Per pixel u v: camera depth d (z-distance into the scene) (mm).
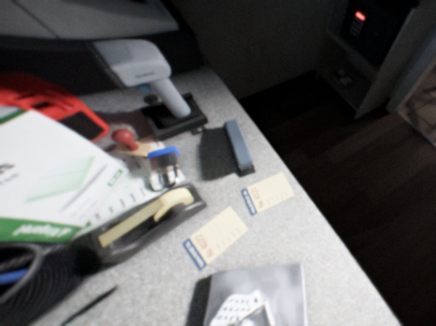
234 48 1384
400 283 1306
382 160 1722
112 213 469
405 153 1782
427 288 1315
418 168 1723
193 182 518
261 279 419
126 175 509
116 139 475
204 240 459
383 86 1711
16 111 352
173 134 564
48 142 373
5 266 407
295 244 475
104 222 460
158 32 600
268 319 336
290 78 1909
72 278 420
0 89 434
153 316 401
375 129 1874
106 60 410
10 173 356
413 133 1901
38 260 352
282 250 466
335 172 1617
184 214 446
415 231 1468
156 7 611
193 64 683
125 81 428
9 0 500
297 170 1588
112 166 472
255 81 1691
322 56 1912
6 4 501
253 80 1671
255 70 1611
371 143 1793
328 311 425
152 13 591
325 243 483
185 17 1115
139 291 414
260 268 428
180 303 409
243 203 506
